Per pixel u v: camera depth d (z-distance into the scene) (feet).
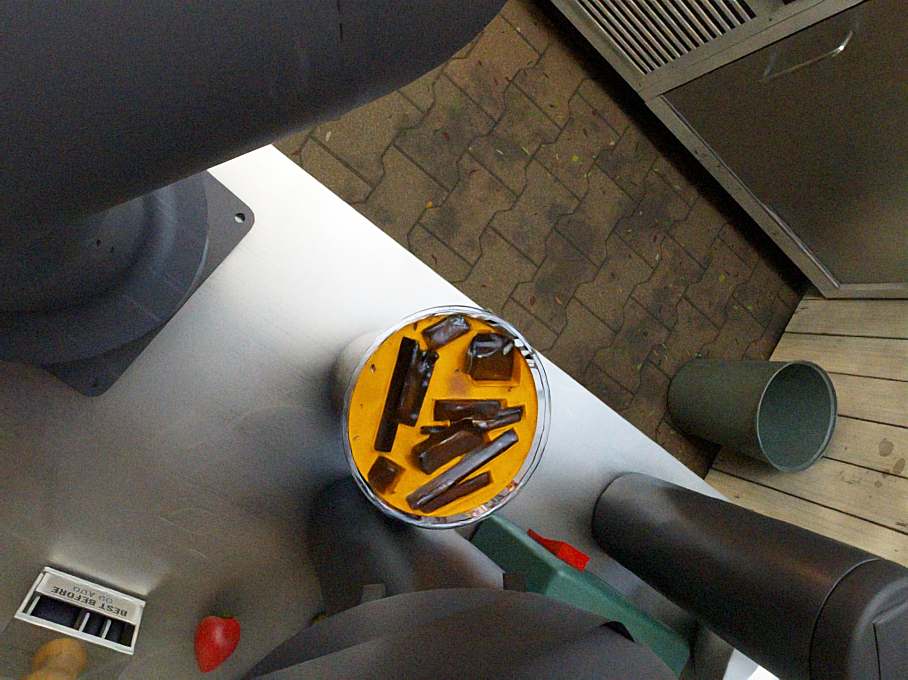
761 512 4.657
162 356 1.051
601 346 4.866
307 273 1.134
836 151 3.858
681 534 1.158
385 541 0.845
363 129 4.041
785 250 5.057
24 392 0.979
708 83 3.967
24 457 0.985
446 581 0.697
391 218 4.152
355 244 1.164
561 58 4.561
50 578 0.973
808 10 3.161
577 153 4.668
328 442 1.169
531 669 0.227
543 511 1.362
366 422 0.811
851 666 0.832
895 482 4.012
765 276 5.485
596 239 4.783
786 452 4.634
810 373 4.515
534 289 4.605
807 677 0.888
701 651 1.435
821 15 3.145
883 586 0.858
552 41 4.524
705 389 4.738
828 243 4.756
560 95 4.578
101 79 0.235
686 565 1.118
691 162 5.013
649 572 1.225
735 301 5.370
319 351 1.151
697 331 5.228
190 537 1.087
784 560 0.971
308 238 1.130
